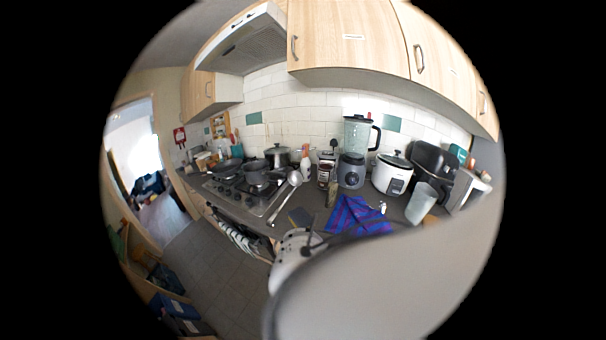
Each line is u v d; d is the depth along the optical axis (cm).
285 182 59.6
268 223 33.8
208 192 50.6
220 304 37.8
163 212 112.0
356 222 34.7
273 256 58.3
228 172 55.8
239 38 19.2
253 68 54.4
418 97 27.1
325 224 36.0
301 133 75.2
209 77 42.3
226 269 74.1
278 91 64.7
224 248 96.4
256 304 49.2
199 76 43.4
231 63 38.5
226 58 31.3
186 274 47.7
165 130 62.2
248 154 102.0
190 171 76.5
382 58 18.3
